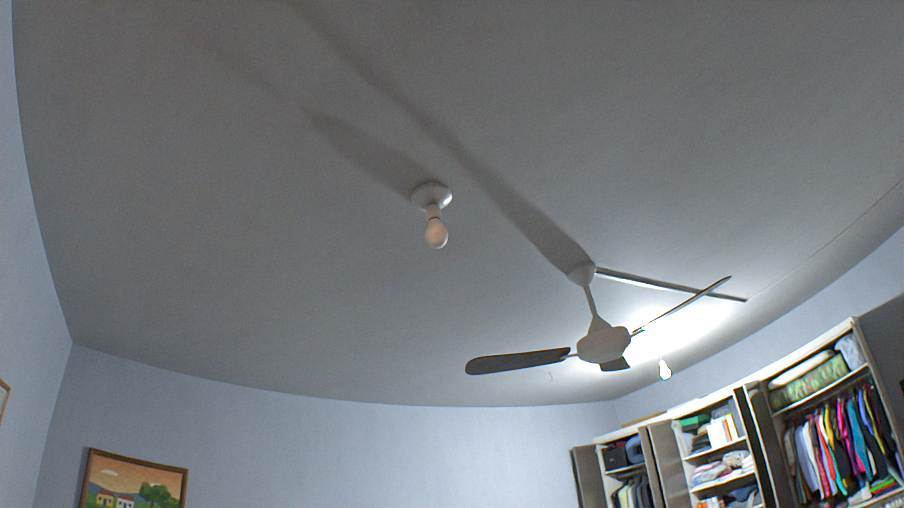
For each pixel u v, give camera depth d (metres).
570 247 1.374
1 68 0.755
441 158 1.044
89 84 0.861
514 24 0.795
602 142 1.023
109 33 0.777
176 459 2.048
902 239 1.838
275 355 2.071
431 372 2.340
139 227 1.243
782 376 2.182
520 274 1.487
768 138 1.040
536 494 2.825
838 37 0.777
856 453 1.305
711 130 1.007
